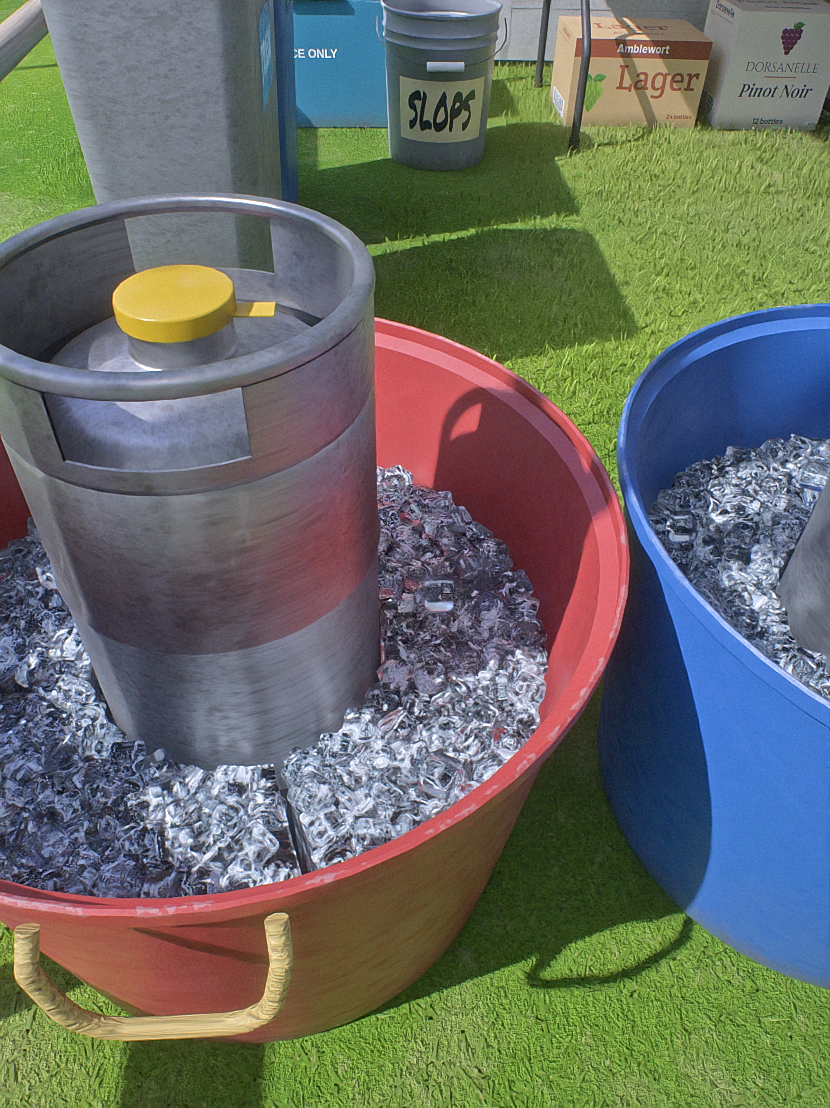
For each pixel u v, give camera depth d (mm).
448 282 1757
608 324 1648
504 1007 757
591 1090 710
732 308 1711
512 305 1693
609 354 1557
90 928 454
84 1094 697
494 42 2054
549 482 713
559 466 693
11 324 524
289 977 409
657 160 2310
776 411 909
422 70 2035
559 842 874
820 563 693
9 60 1817
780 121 2536
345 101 2383
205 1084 706
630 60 2382
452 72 2034
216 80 1025
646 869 846
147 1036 432
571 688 520
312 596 546
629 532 685
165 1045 727
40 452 443
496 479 789
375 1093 705
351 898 474
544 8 2618
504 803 532
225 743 613
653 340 1609
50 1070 709
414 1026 744
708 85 2556
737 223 2021
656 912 823
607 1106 702
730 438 911
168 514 455
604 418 1419
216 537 473
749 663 527
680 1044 737
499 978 775
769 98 2484
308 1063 720
